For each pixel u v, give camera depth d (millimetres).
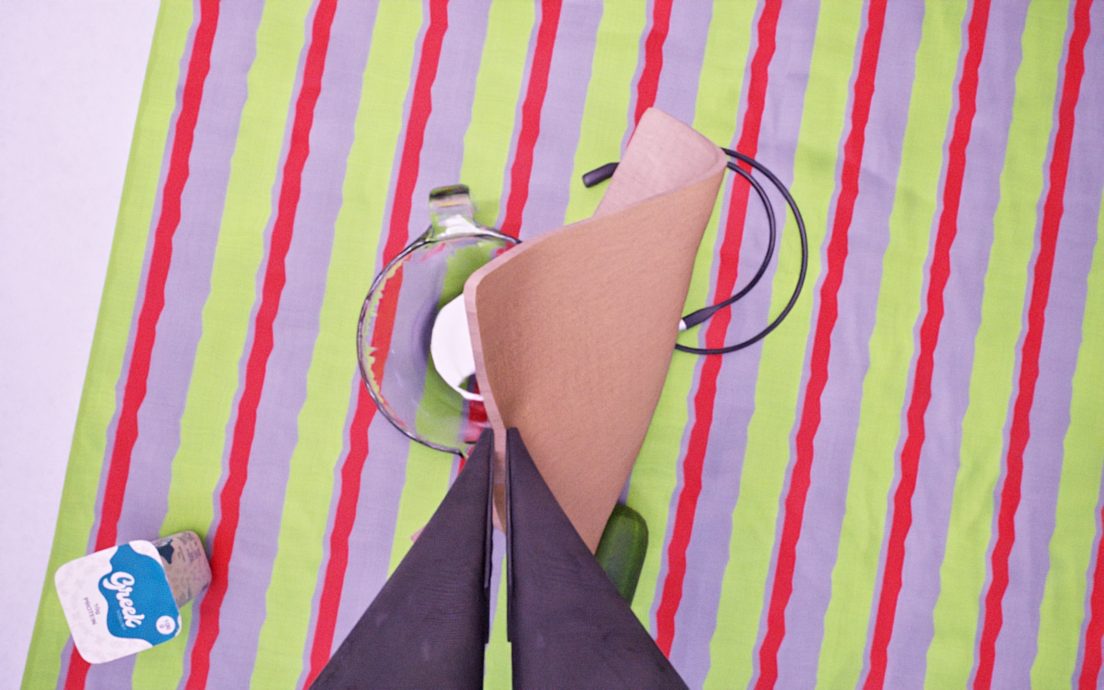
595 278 202
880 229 369
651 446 359
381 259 355
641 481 358
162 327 349
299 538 349
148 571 294
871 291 368
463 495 153
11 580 342
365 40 358
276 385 351
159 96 352
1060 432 371
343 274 354
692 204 215
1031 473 369
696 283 363
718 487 360
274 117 354
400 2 359
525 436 210
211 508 347
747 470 361
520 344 187
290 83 355
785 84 369
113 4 353
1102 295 374
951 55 374
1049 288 373
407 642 104
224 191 352
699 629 358
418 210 357
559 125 362
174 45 353
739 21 368
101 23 352
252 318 351
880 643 362
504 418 185
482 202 359
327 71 357
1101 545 370
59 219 348
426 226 357
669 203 206
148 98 352
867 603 363
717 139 366
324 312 353
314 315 353
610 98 364
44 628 341
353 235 355
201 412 348
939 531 366
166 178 351
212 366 349
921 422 367
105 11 352
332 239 354
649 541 358
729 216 364
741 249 363
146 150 351
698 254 364
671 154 258
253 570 347
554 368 209
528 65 362
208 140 352
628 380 242
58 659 341
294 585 348
